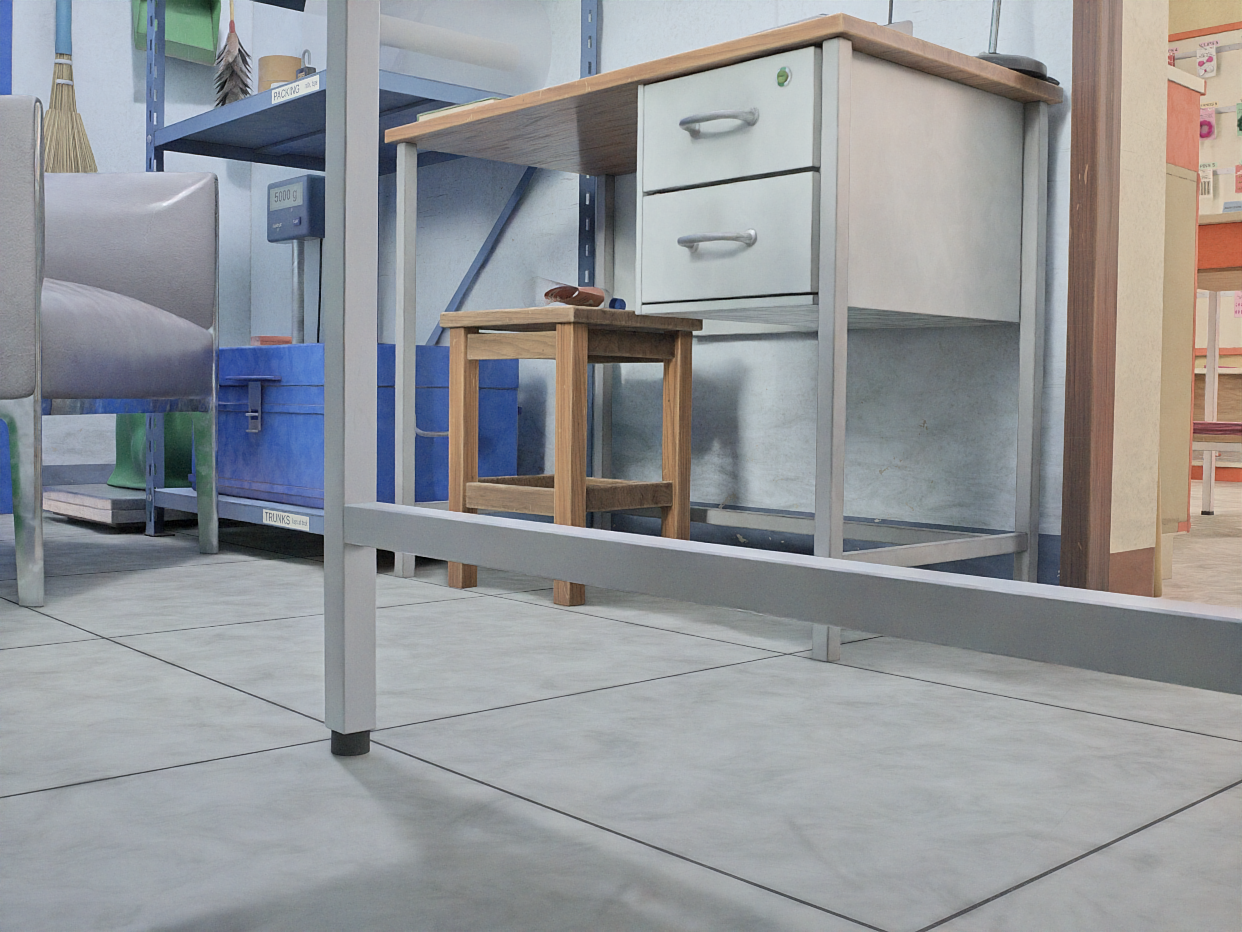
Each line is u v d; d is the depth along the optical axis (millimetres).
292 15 3467
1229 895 814
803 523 2038
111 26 3370
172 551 2538
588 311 1923
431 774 1068
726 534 2350
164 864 851
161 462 2830
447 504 2270
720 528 2361
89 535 2798
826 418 1536
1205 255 3095
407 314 2194
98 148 3364
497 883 829
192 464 2762
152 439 2780
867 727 1240
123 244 2387
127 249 2389
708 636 1708
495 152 2269
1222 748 1168
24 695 1316
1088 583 1770
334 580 1115
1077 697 1372
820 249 1537
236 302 3644
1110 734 1218
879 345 2094
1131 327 1838
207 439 2491
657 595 824
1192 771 1095
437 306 2997
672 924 768
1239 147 5356
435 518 1001
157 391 2230
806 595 735
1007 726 1247
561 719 1258
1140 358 1860
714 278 1667
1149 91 1848
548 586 2142
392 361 2374
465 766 1093
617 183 2488
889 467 2085
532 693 1367
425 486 2437
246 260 3659
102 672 1433
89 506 2901
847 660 1560
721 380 2350
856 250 1586
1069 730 1233
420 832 925
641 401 2505
